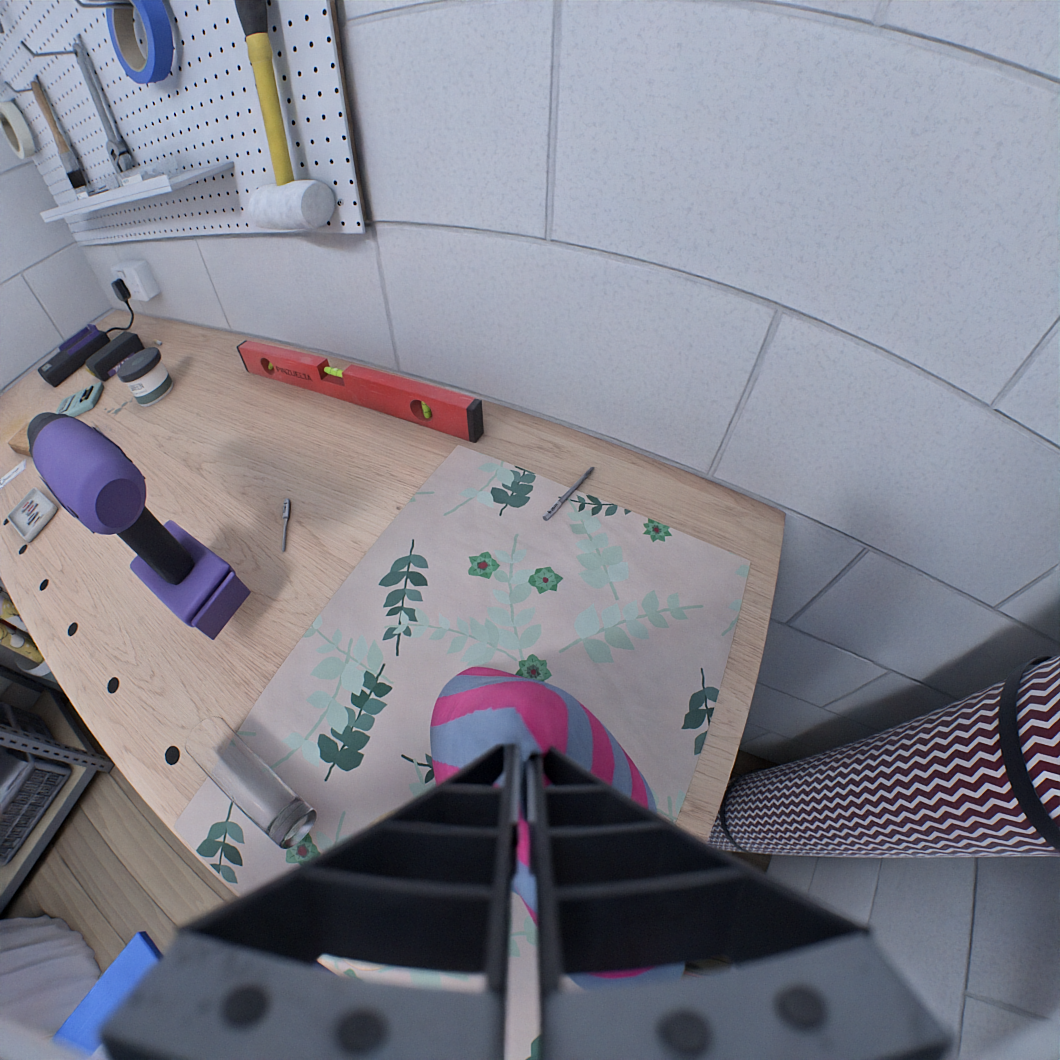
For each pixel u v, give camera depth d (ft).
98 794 3.083
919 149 0.581
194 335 2.445
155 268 2.252
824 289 0.954
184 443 1.793
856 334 0.989
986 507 1.064
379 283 1.668
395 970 0.750
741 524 1.535
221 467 1.692
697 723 1.131
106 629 1.233
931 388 0.954
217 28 0.853
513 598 1.357
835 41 0.513
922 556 1.352
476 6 0.726
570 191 1.088
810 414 1.252
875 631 1.767
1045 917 0.832
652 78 0.748
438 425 1.763
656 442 1.671
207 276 2.093
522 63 0.825
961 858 1.338
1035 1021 0.662
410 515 1.535
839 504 1.426
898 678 1.904
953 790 0.984
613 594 1.366
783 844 2.017
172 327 2.568
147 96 1.131
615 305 1.324
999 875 1.102
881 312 0.904
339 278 1.731
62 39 0.968
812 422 1.268
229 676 1.181
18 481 1.689
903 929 1.405
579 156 0.992
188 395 2.024
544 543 1.473
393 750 1.085
